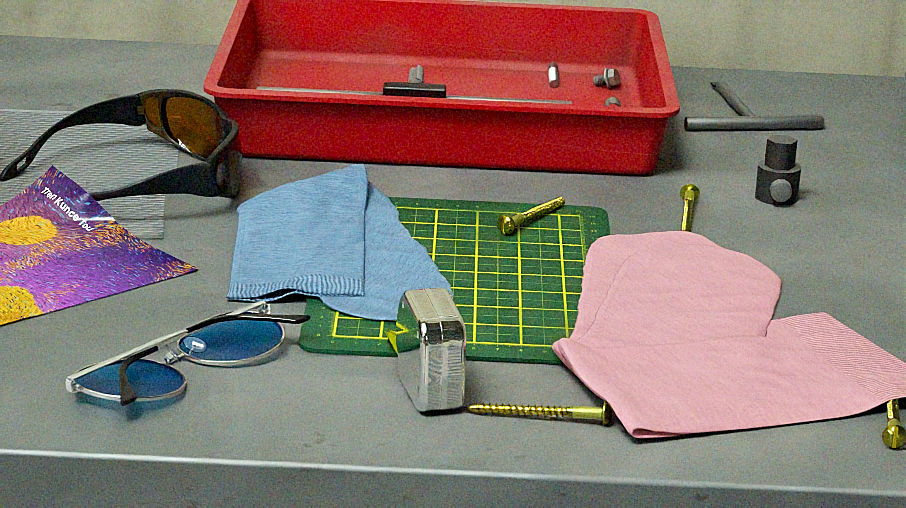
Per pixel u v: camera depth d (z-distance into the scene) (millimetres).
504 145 1486
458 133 1482
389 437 1121
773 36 1751
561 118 1475
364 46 1701
